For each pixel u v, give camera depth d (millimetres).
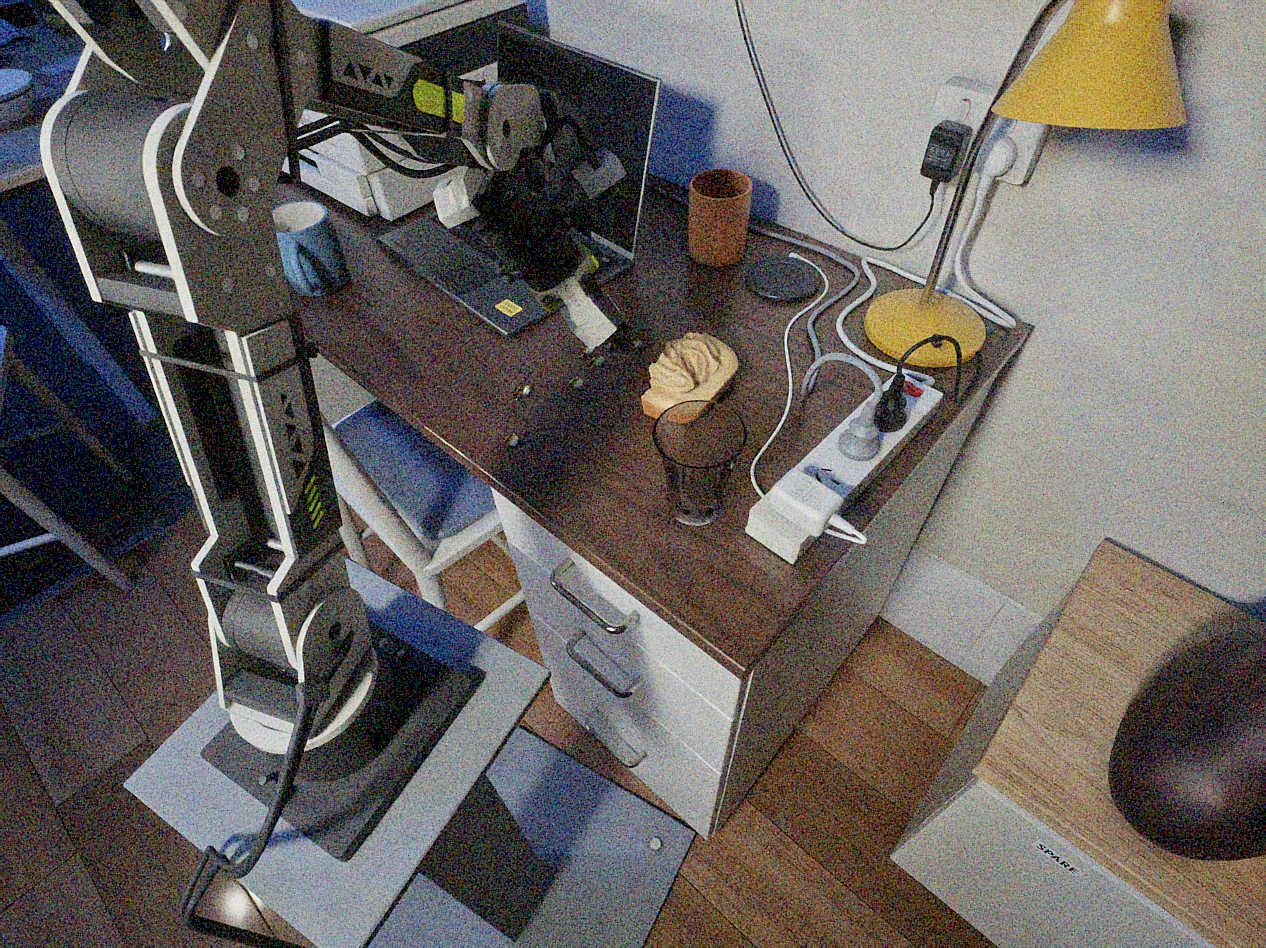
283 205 849
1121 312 757
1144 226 695
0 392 1226
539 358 791
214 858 438
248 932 518
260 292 318
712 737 751
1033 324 831
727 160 991
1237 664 611
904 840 974
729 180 885
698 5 879
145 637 1392
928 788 1173
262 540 422
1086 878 699
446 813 480
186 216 275
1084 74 442
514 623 1395
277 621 388
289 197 1052
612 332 558
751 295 862
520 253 560
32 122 1233
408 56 369
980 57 704
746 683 636
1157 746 607
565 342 809
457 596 1439
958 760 968
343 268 880
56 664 1358
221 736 504
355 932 436
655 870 1090
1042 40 661
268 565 434
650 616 661
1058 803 693
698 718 745
